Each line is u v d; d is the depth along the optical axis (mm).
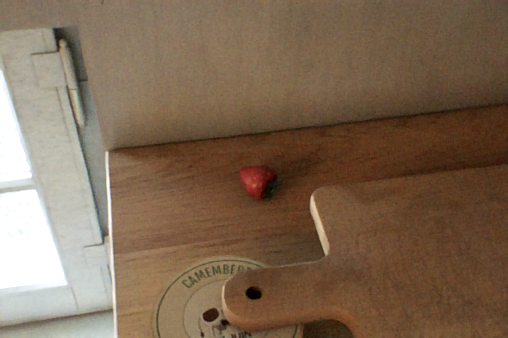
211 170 716
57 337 1088
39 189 913
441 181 633
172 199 689
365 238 586
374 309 538
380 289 551
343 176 711
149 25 645
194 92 707
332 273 560
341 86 734
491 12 703
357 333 527
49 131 847
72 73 789
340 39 692
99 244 1003
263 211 678
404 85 749
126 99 699
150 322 549
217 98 717
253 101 728
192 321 549
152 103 707
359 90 742
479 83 765
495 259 575
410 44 712
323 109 752
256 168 676
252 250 646
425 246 582
